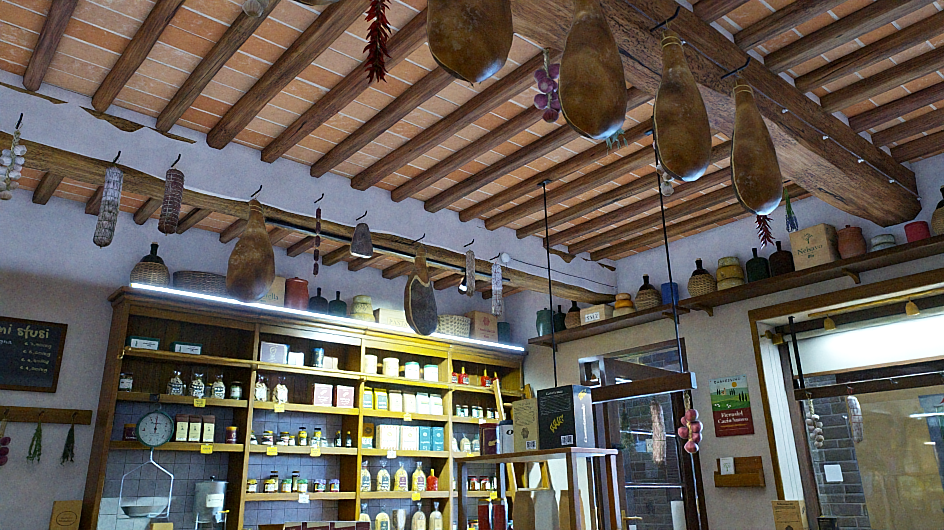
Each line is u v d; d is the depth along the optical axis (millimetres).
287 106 3721
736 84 2883
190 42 3201
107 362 4616
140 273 4732
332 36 3065
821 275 4669
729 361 5202
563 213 5108
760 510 4823
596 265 6024
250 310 5074
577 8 2243
